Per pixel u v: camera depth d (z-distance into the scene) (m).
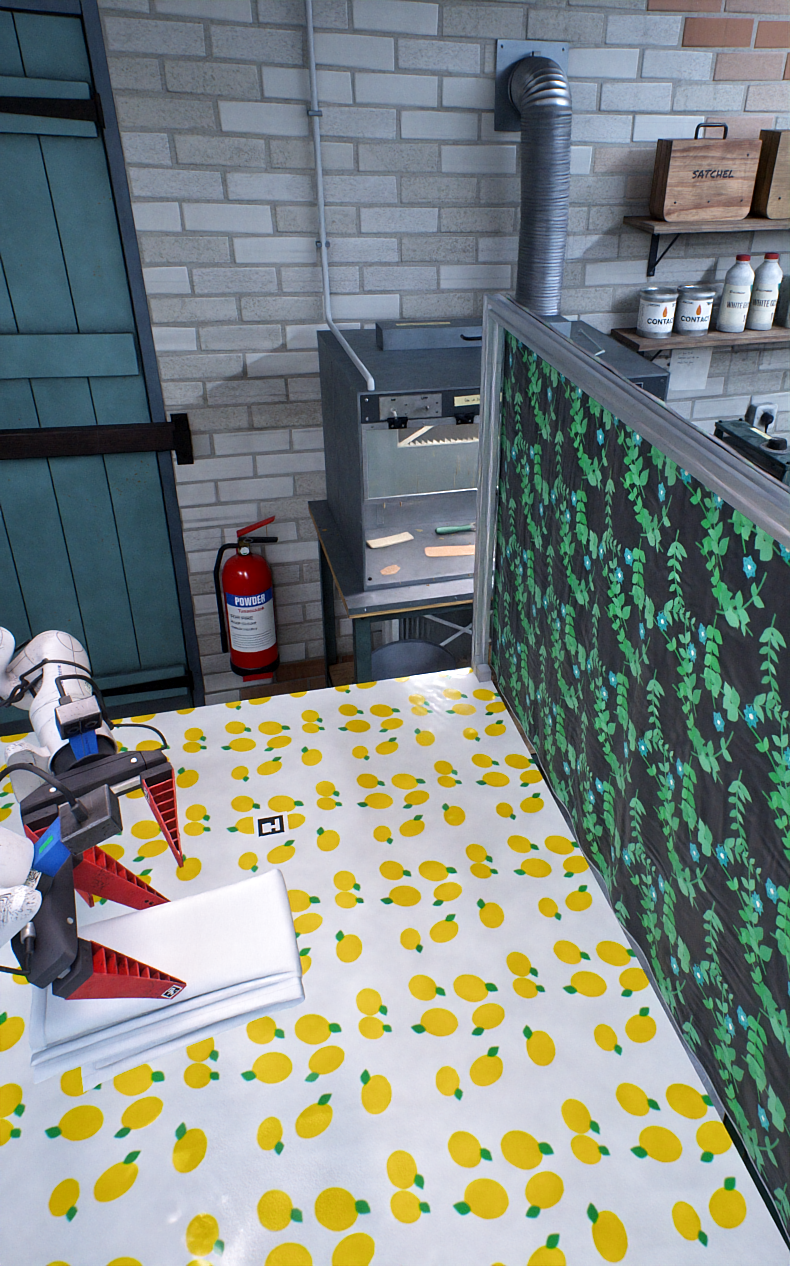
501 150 2.549
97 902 1.406
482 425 1.695
